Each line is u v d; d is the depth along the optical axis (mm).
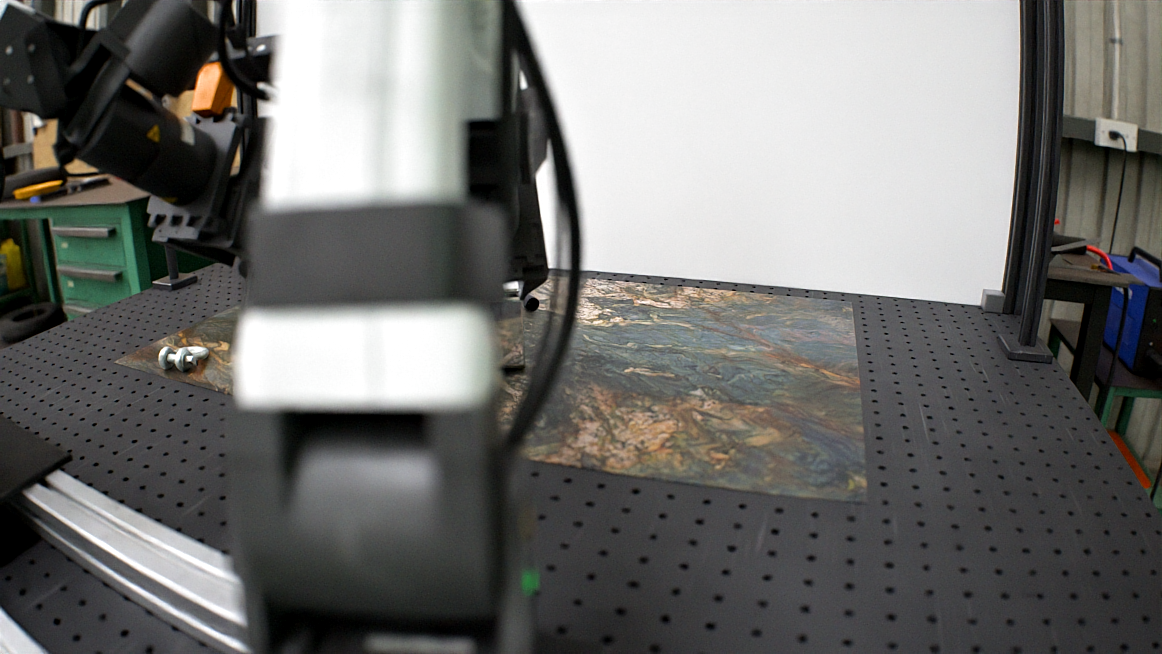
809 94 890
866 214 915
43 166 2712
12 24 279
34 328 2422
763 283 989
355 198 160
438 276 162
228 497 456
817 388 649
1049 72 615
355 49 159
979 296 894
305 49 160
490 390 187
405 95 163
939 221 884
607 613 366
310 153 159
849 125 886
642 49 940
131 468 479
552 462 527
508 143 206
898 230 907
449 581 161
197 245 484
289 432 164
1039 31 733
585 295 941
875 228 916
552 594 381
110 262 1730
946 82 825
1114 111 1388
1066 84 1517
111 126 329
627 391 650
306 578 159
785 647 332
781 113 910
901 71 840
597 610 368
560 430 577
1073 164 1567
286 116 161
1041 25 729
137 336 781
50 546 362
